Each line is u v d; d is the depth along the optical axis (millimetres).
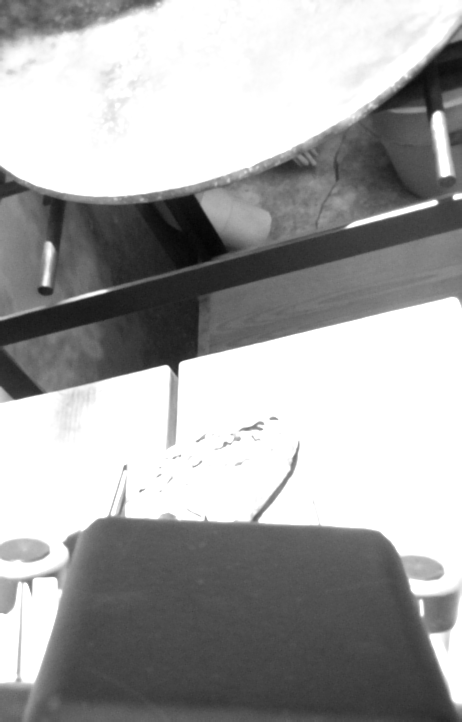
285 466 521
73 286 1286
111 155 790
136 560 93
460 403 510
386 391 531
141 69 846
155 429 577
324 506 199
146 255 1542
